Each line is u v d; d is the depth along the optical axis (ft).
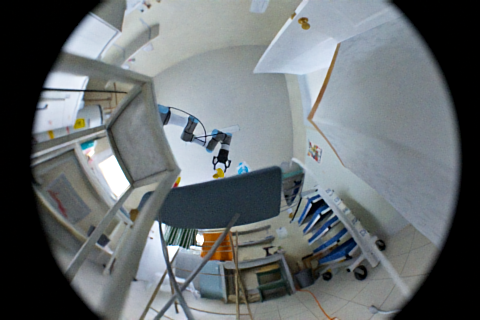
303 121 5.424
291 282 1.627
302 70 3.028
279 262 3.540
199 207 1.366
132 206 3.014
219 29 1.771
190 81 4.468
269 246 4.344
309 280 1.408
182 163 6.966
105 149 1.585
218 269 2.934
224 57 4.028
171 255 3.592
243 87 5.311
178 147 6.364
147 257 1.777
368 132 0.369
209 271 2.755
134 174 0.963
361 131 0.442
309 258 2.661
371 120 0.328
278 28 1.813
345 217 1.707
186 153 6.683
